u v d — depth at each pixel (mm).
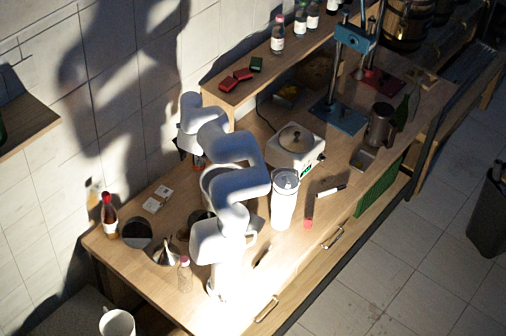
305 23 2561
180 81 2292
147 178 2448
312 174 2531
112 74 1961
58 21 1660
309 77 2853
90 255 2396
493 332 3034
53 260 2204
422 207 3581
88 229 2295
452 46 3670
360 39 2417
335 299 3138
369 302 3135
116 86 2008
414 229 3469
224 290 2075
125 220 2322
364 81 2939
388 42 3236
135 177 2375
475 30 3901
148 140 2318
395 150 2650
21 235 1987
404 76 2998
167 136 2410
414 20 3074
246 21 2436
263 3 2467
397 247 3379
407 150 3653
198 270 2192
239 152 1742
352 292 3171
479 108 4212
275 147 2455
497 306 3141
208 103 2413
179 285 2145
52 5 1612
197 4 2127
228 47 2430
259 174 1709
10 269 2026
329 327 3027
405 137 2708
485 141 3991
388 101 2864
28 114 1628
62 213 2110
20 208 1918
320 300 3130
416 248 3379
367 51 2430
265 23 2561
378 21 2751
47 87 1756
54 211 2068
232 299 2108
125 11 1857
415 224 3494
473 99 3547
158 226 2313
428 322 3066
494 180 3107
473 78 3632
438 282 3234
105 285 2451
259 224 2250
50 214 2058
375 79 2955
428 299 3159
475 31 3915
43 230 2070
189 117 1953
